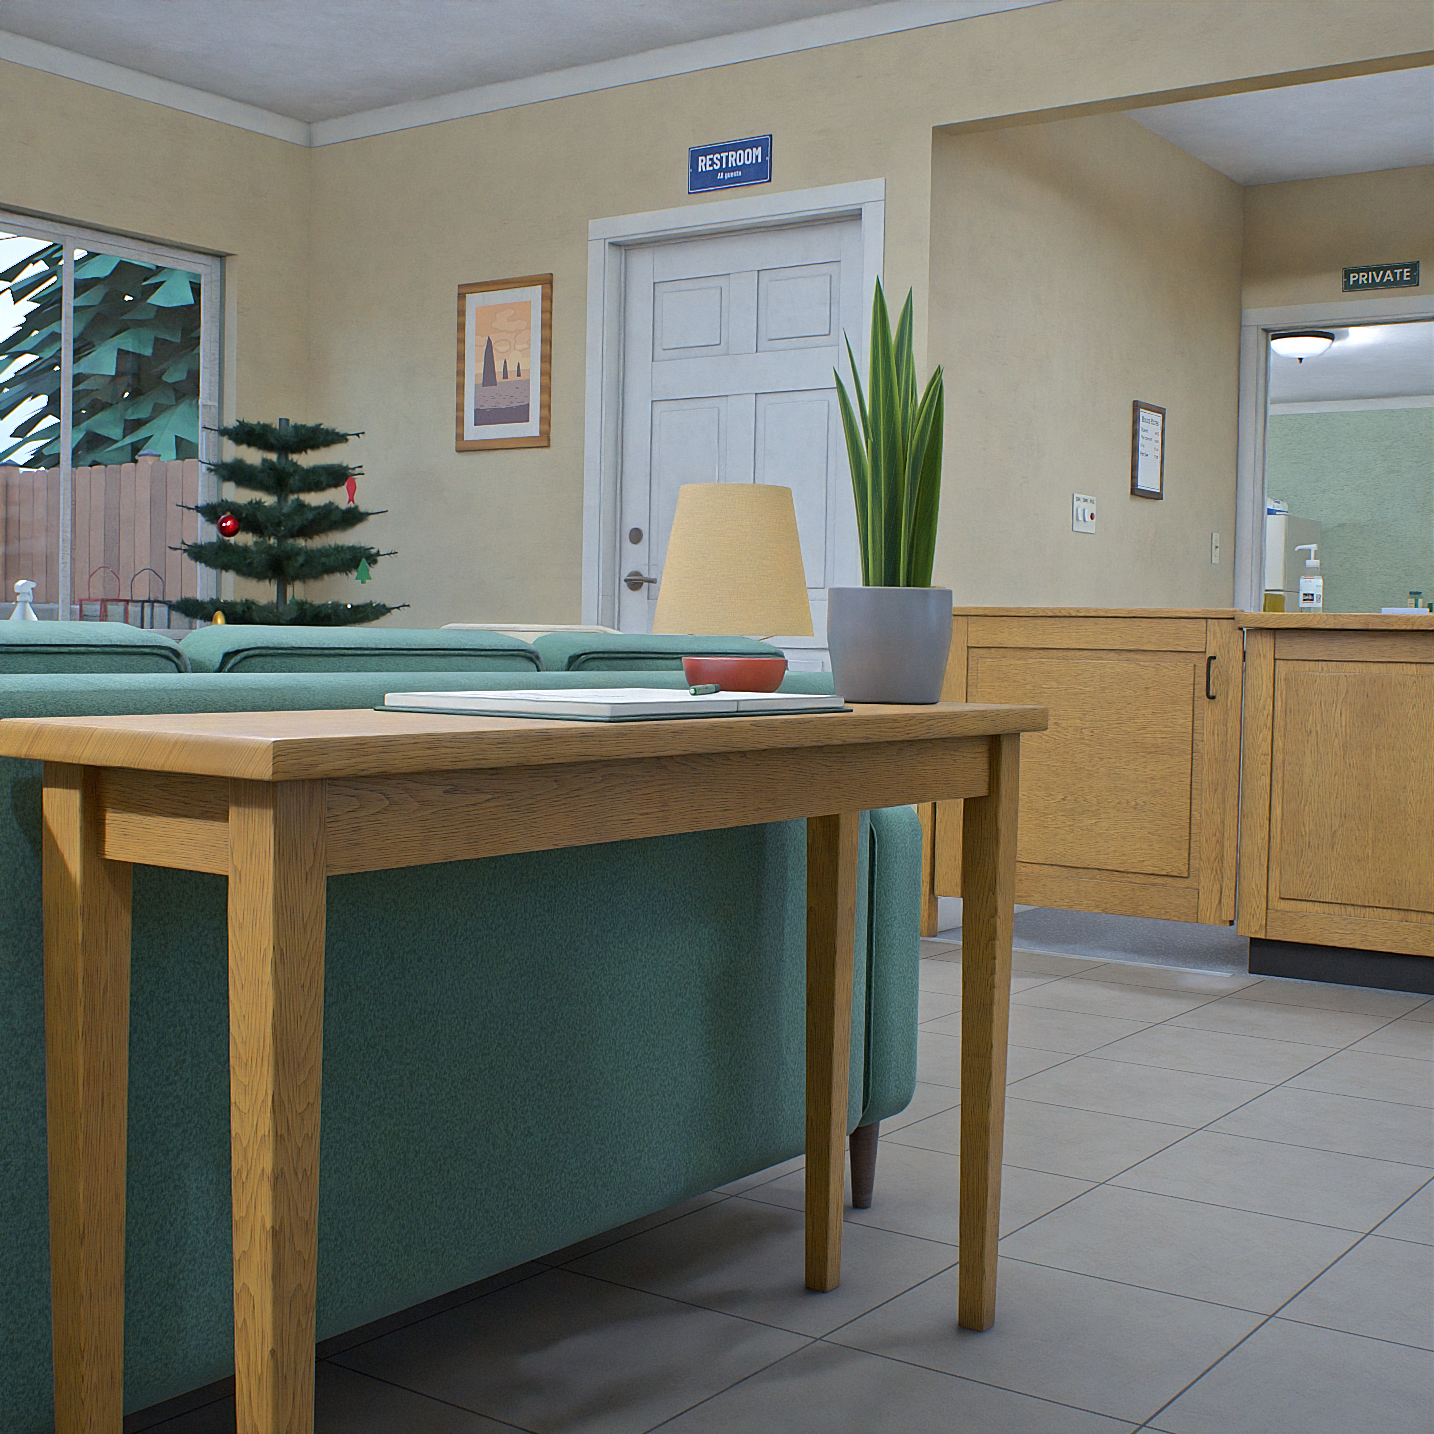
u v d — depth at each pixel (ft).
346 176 21.262
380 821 4.573
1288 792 15.178
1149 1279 7.949
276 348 21.305
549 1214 6.709
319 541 21.623
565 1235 6.816
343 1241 5.882
